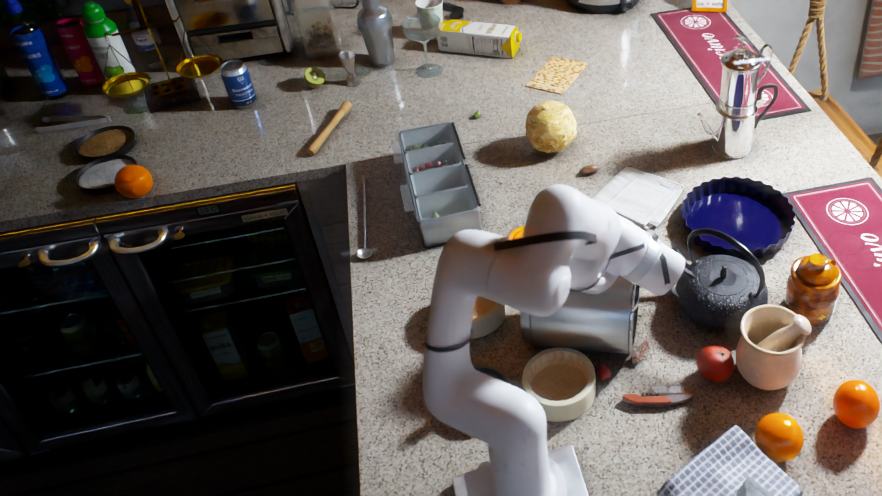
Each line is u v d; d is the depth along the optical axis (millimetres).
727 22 2447
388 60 2286
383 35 2229
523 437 1047
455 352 1082
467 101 2151
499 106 2130
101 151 1991
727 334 1523
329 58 2338
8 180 1928
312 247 2106
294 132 2057
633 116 2082
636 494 1278
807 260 1505
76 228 1897
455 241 1035
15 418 2199
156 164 1965
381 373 1469
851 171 1891
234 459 2395
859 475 1295
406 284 1639
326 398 2487
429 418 1394
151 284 2052
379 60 2275
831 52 3244
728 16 2479
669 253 1252
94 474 2367
